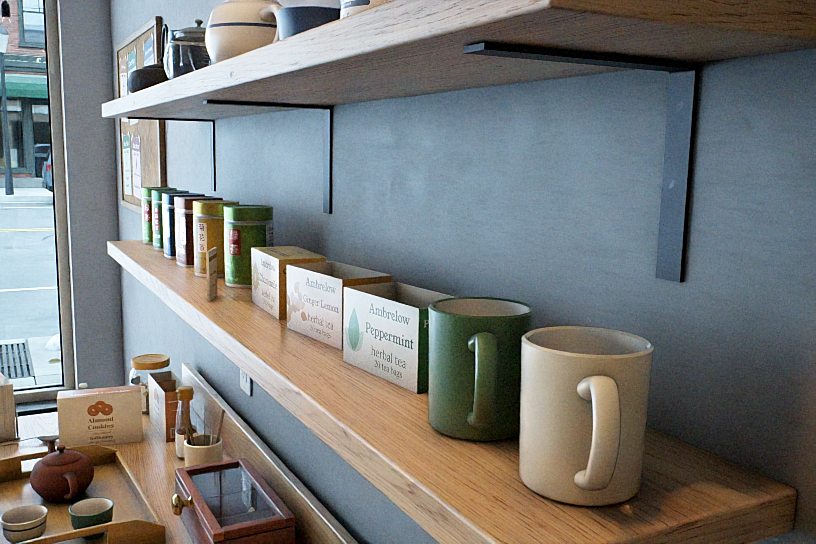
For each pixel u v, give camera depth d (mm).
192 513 1280
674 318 594
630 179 627
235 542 1179
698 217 569
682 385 591
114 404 1697
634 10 387
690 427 586
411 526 1002
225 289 1202
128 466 1594
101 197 3115
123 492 1457
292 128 1307
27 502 1409
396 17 498
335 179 1158
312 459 1311
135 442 1725
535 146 732
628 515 467
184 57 1483
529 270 751
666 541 455
